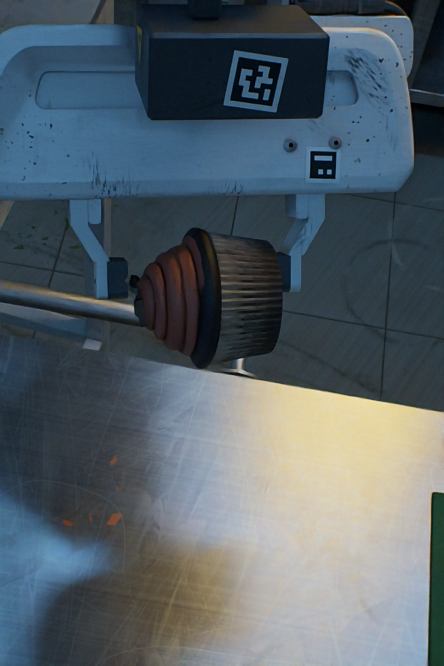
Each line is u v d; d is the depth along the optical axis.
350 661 0.675
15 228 1.956
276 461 0.750
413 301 1.941
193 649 0.671
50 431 0.748
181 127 0.468
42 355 0.782
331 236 2.010
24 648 0.662
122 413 0.761
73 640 0.668
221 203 2.033
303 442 0.760
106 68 0.458
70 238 1.954
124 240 1.962
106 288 0.483
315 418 0.772
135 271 1.925
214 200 2.035
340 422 0.772
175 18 0.392
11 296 0.828
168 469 0.739
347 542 0.721
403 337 1.895
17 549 0.698
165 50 0.375
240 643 0.676
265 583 0.699
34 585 0.685
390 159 0.486
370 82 0.479
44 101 0.458
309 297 1.926
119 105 0.464
